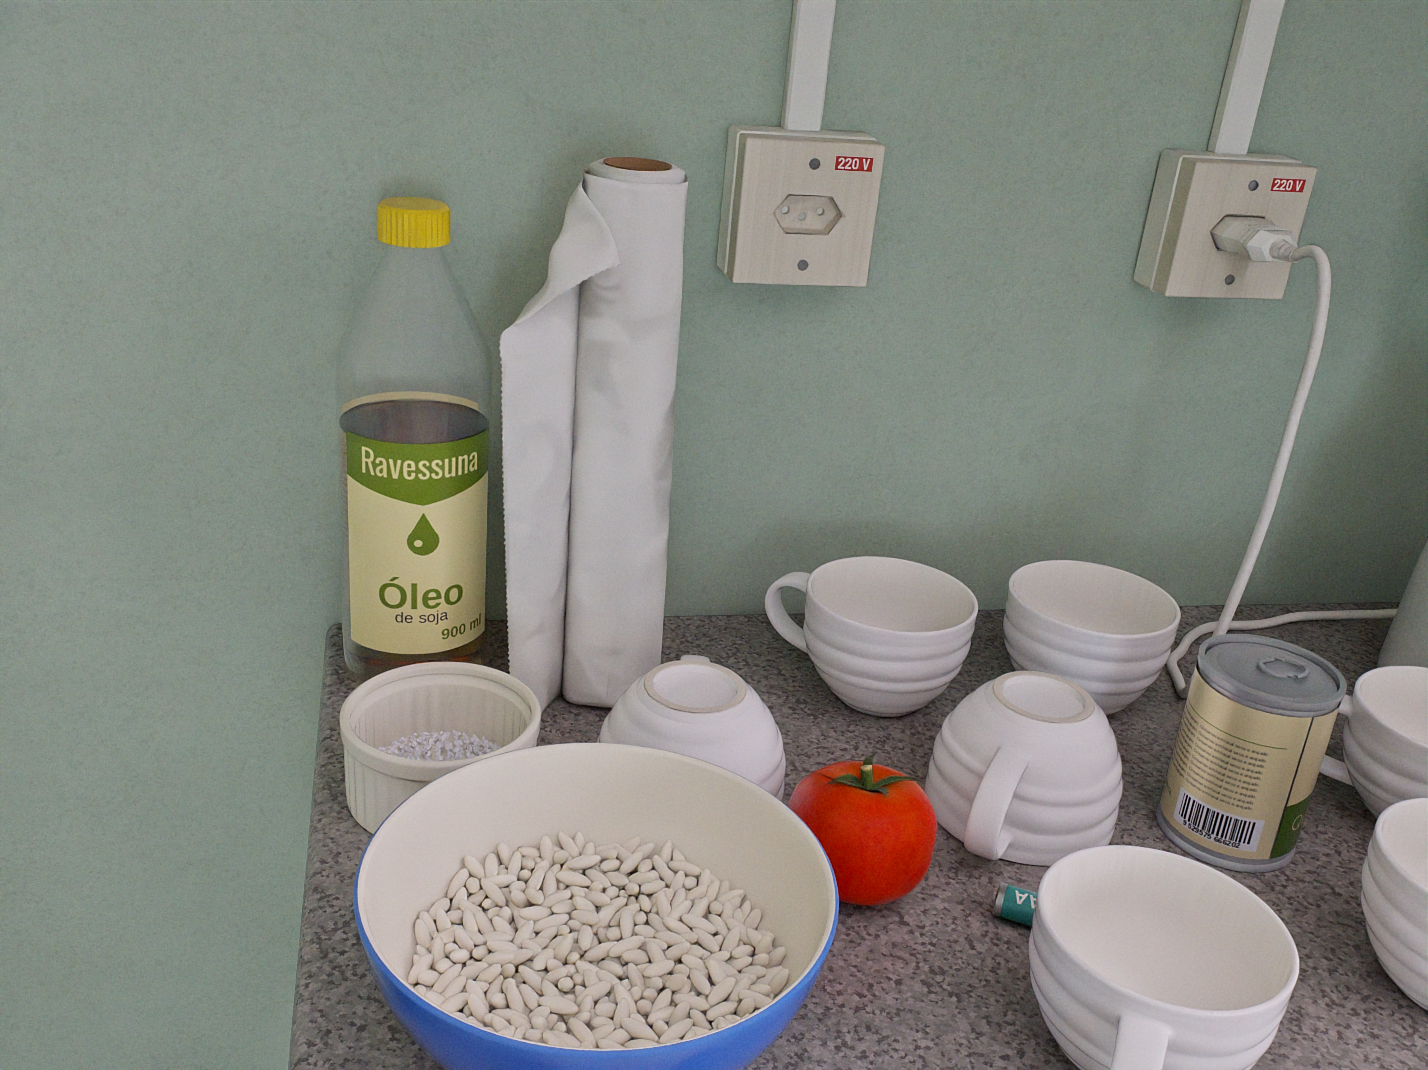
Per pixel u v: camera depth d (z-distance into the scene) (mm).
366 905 475
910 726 746
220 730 816
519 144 710
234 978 892
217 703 808
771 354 787
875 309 789
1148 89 768
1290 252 727
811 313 782
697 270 758
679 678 651
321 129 688
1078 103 763
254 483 757
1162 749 747
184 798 830
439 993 489
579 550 693
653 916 528
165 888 853
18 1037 877
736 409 797
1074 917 558
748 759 621
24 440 722
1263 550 918
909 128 749
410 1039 514
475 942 512
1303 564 929
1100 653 727
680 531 823
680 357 777
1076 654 731
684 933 518
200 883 857
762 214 713
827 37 709
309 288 719
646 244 628
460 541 696
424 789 528
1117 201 792
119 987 877
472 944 509
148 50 658
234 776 831
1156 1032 472
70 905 845
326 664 755
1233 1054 484
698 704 631
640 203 620
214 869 855
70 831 824
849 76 731
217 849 849
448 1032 426
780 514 832
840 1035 535
